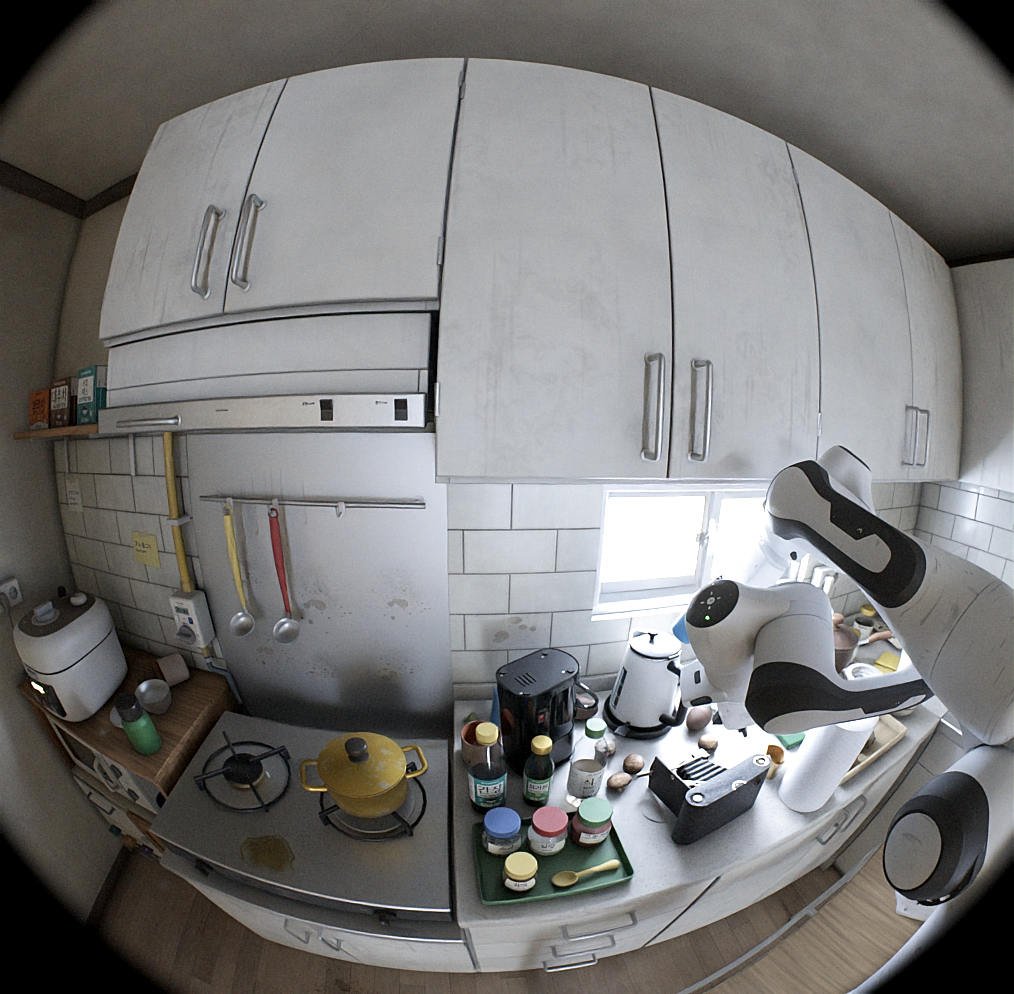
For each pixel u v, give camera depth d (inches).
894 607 8.15
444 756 27.87
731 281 19.31
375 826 19.20
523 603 33.69
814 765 16.50
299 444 29.42
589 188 17.65
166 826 11.46
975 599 5.37
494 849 16.50
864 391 21.74
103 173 16.74
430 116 15.89
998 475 20.60
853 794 15.37
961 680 4.64
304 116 14.72
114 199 21.23
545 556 33.31
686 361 19.61
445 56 19.03
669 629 36.16
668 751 26.39
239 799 17.64
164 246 14.68
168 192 13.94
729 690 15.78
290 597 30.98
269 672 31.67
